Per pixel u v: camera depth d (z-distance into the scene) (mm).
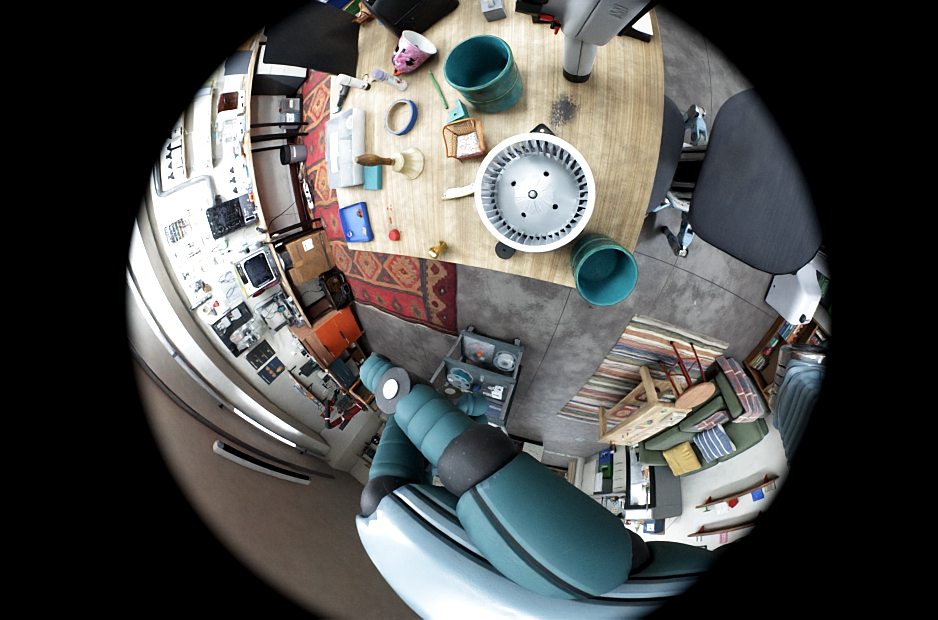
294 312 1595
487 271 1281
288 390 1843
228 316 949
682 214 468
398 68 166
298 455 1388
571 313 1211
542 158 210
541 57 132
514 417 2473
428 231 432
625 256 235
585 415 1846
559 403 1875
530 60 142
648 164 183
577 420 1969
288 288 1433
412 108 243
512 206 253
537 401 1998
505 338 1585
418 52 135
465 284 1416
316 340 1822
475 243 408
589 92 151
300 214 1642
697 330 813
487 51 120
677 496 686
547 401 1929
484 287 1367
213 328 759
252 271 1153
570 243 329
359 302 2244
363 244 545
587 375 1476
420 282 1577
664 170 293
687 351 919
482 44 104
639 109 131
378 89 228
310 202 1483
